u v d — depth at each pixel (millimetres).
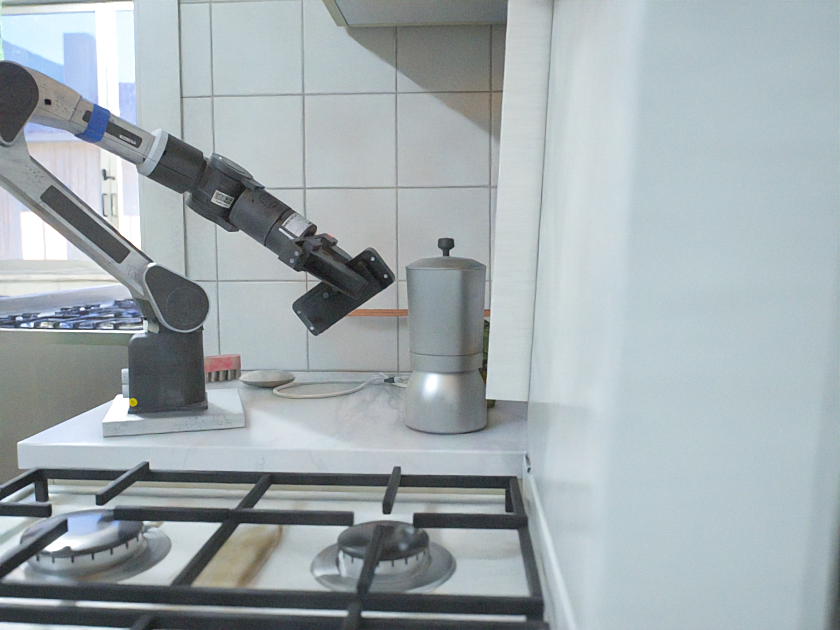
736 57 135
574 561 418
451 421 817
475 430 831
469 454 757
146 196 1213
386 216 1196
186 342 871
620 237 139
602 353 371
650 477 143
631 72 137
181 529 679
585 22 489
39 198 775
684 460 142
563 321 520
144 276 826
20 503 620
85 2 3342
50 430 841
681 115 136
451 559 606
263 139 1197
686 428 142
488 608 470
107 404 978
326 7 1063
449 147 1179
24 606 458
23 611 457
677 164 137
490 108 1171
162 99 1196
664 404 141
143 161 842
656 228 138
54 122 791
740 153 136
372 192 1194
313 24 1175
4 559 508
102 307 2421
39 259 3472
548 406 578
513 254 728
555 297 572
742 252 138
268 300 1222
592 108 443
